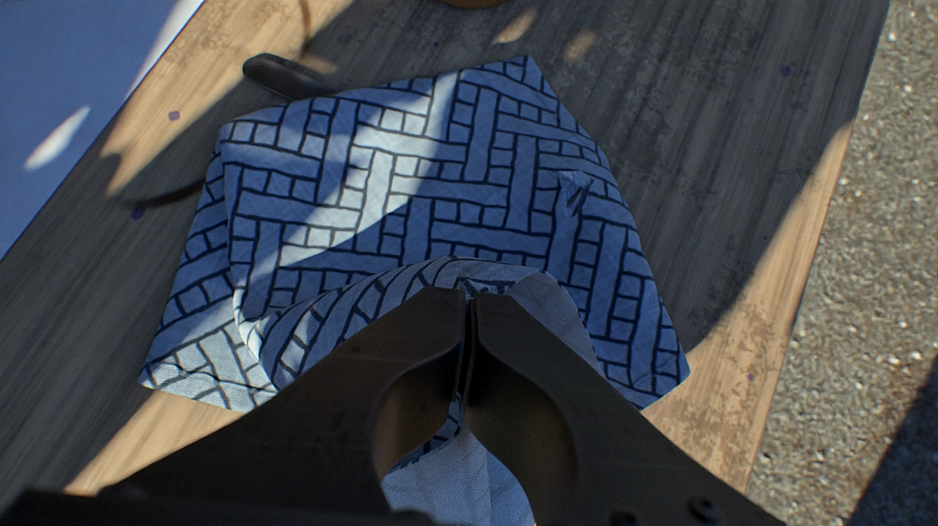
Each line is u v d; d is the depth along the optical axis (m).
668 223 0.243
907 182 1.254
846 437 1.082
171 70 0.244
